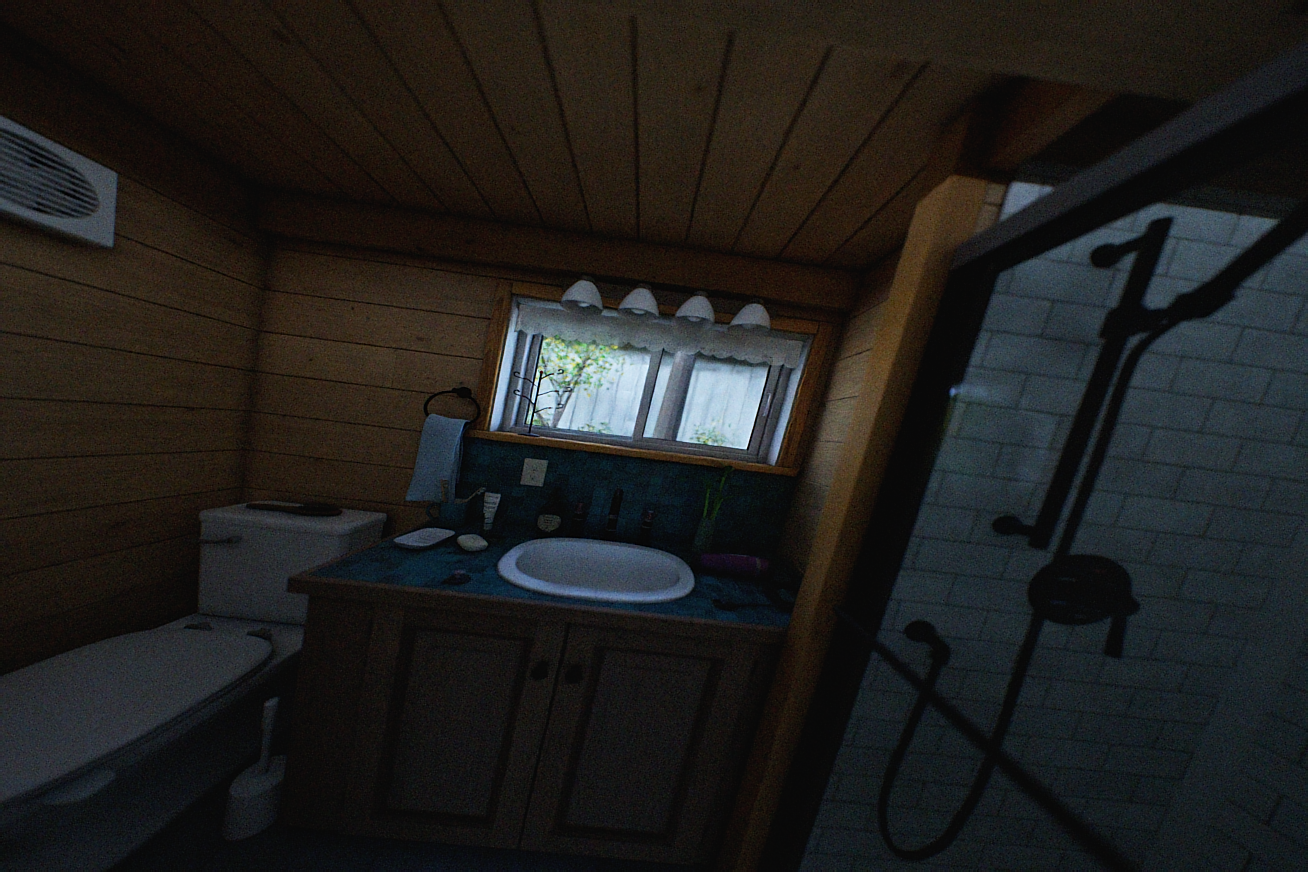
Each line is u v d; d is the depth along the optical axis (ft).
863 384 1.938
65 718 1.915
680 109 1.847
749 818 2.040
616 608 2.147
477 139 2.221
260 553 2.976
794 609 2.091
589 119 1.976
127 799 2.148
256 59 1.862
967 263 1.700
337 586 2.037
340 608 2.170
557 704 2.196
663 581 3.004
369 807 2.264
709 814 2.377
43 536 2.373
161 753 2.074
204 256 2.839
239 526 2.941
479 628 2.130
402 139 2.301
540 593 2.209
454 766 2.243
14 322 2.083
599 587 3.076
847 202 2.372
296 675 3.122
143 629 3.015
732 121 1.880
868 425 1.810
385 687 2.167
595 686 2.226
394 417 3.456
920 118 1.738
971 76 1.526
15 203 1.945
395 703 2.195
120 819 2.148
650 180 2.393
